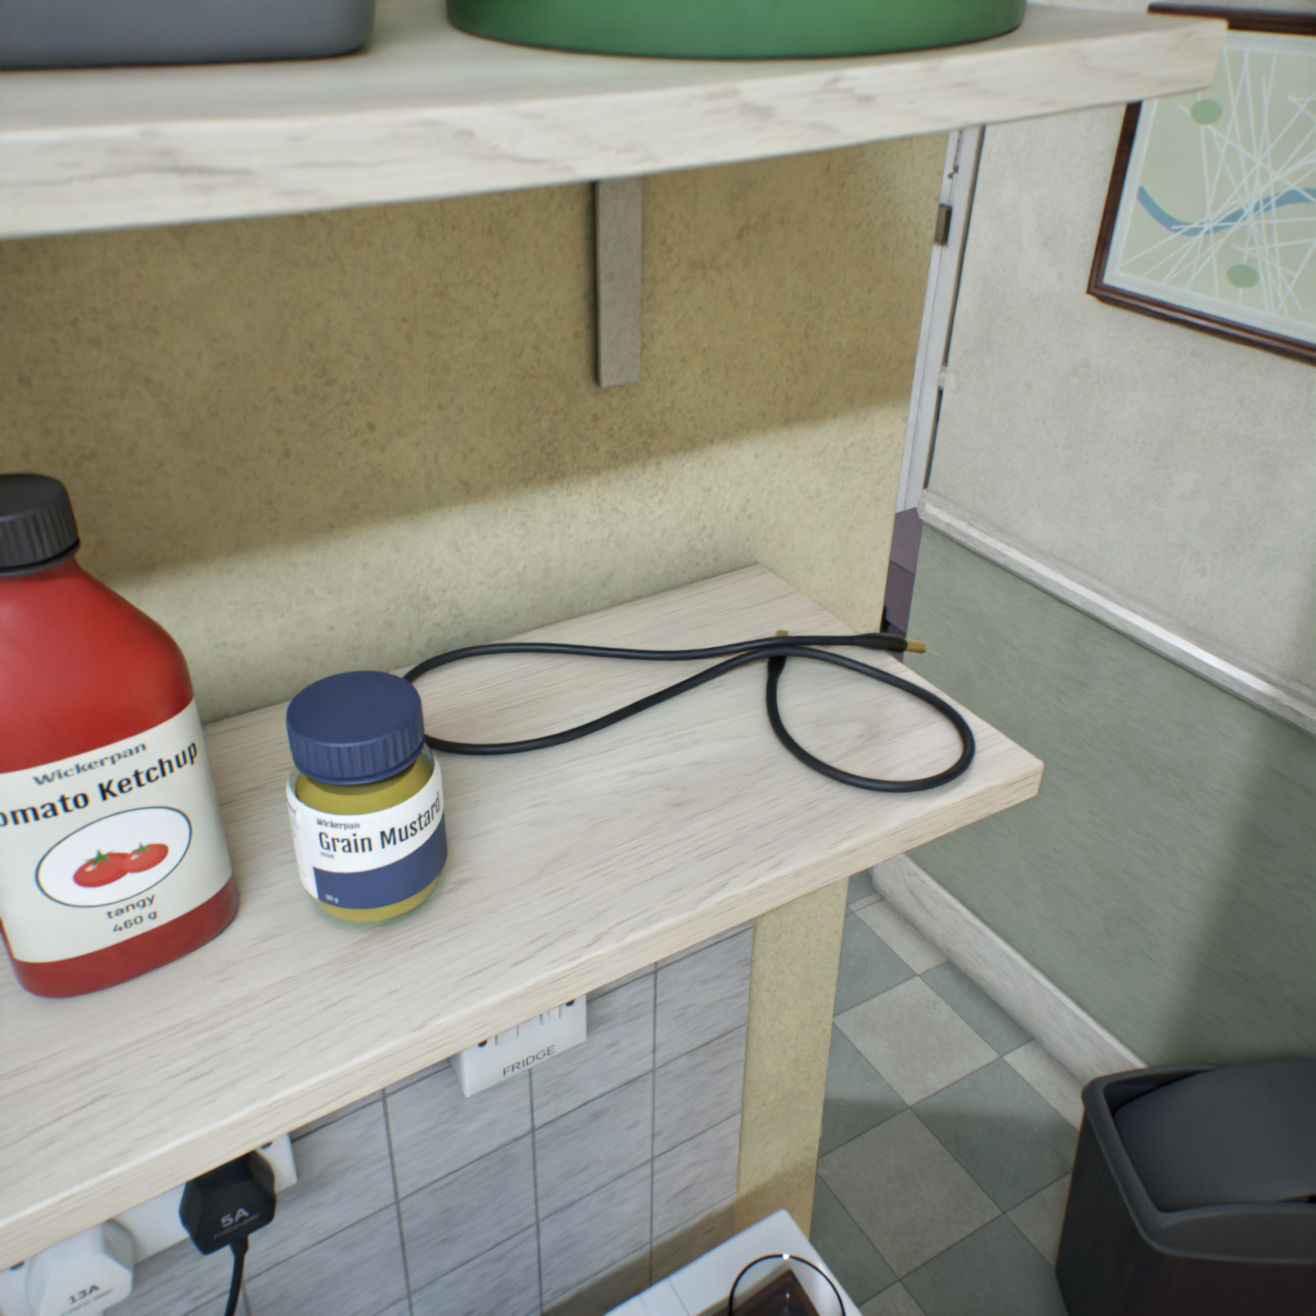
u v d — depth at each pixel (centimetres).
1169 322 177.0
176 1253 75.1
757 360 67.9
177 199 28.0
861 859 54.0
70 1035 44.6
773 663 63.6
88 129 26.7
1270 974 192.8
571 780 56.5
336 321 54.8
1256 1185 166.9
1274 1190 165.8
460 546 63.5
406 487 60.3
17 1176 40.1
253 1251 78.5
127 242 49.3
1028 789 58.4
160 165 27.5
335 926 48.8
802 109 35.1
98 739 41.3
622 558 69.4
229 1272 78.2
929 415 293.1
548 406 62.3
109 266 49.4
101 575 54.8
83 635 40.3
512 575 66.0
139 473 53.6
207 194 28.2
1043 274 193.4
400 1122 80.2
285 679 61.8
